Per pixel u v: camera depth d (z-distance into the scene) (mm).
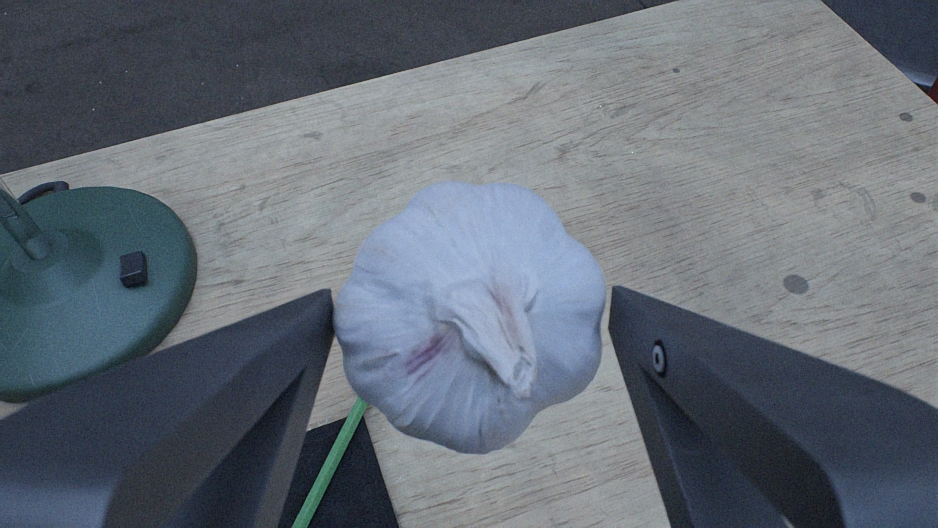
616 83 580
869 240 479
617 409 415
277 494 118
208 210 517
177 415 86
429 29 2055
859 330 439
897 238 479
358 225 503
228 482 114
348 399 425
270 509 116
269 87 1933
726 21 622
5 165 1797
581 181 519
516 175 525
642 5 2082
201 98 1917
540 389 136
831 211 494
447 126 558
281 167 539
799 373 96
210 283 479
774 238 483
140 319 442
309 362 132
